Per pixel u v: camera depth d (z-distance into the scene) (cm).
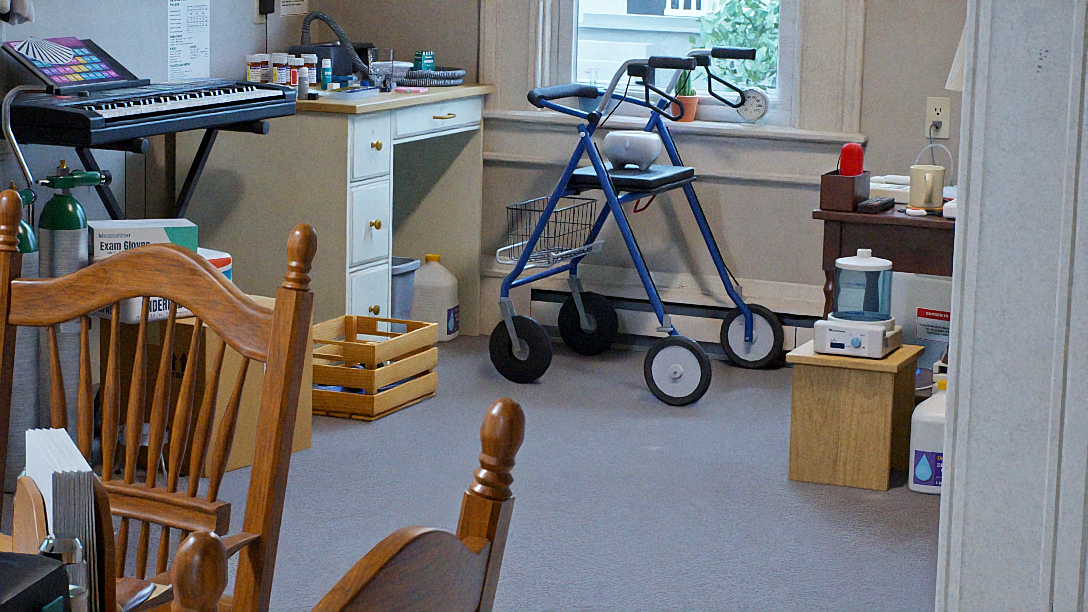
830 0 698.2
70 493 198.4
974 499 290.7
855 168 604.7
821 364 573.3
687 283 727.9
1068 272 281.7
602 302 722.3
